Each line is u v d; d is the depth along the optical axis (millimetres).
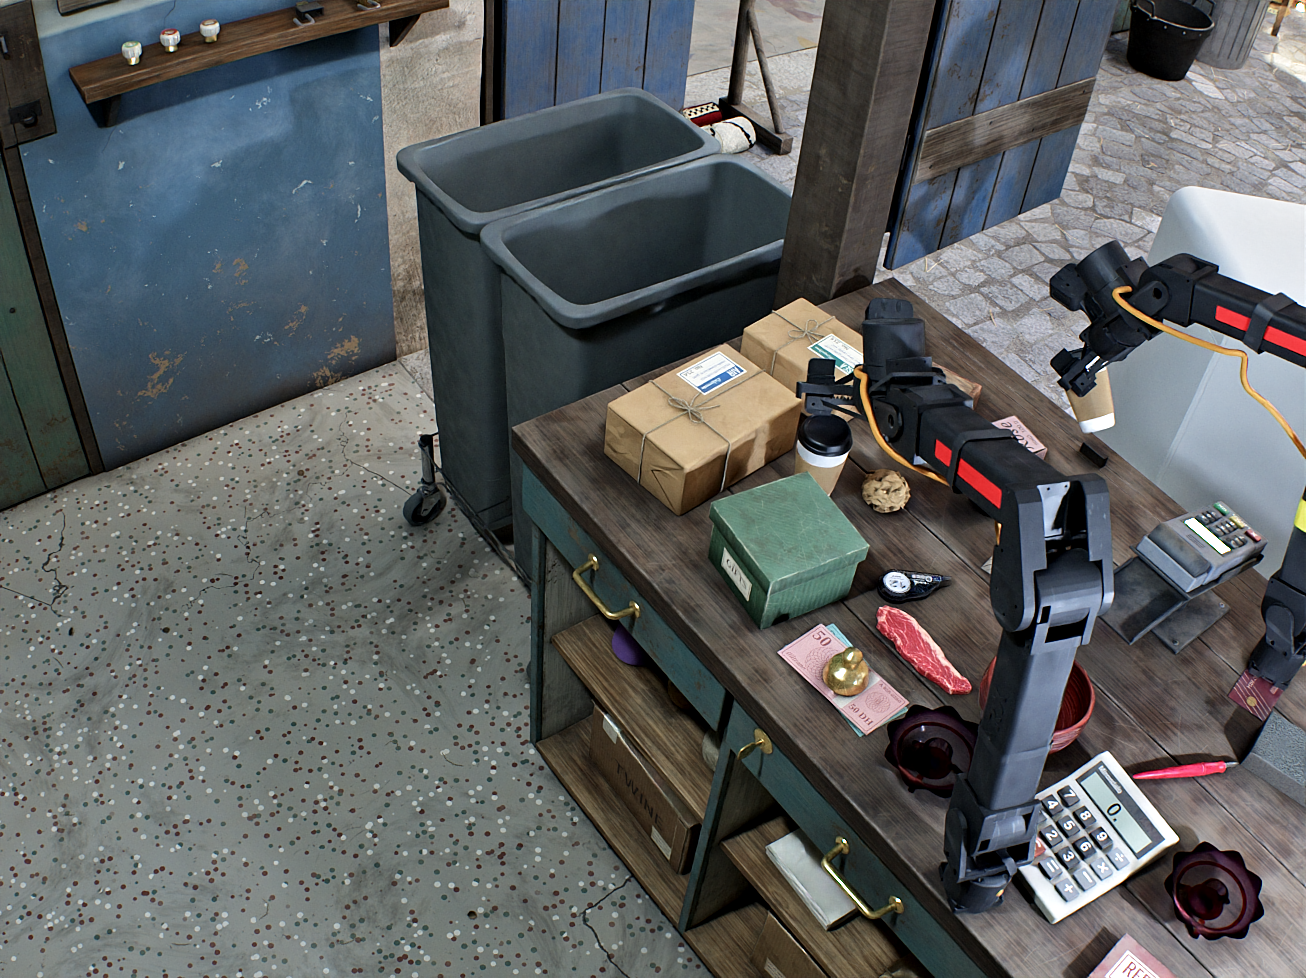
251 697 2256
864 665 1318
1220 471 2201
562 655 1905
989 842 1069
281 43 2100
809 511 1384
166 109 2181
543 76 2696
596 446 1563
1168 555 1294
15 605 2349
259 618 2390
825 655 1353
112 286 2353
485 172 2145
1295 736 1274
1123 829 1188
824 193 1744
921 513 1523
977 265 3470
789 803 1367
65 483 2601
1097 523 939
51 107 2018
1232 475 2208
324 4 2209
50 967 1823
